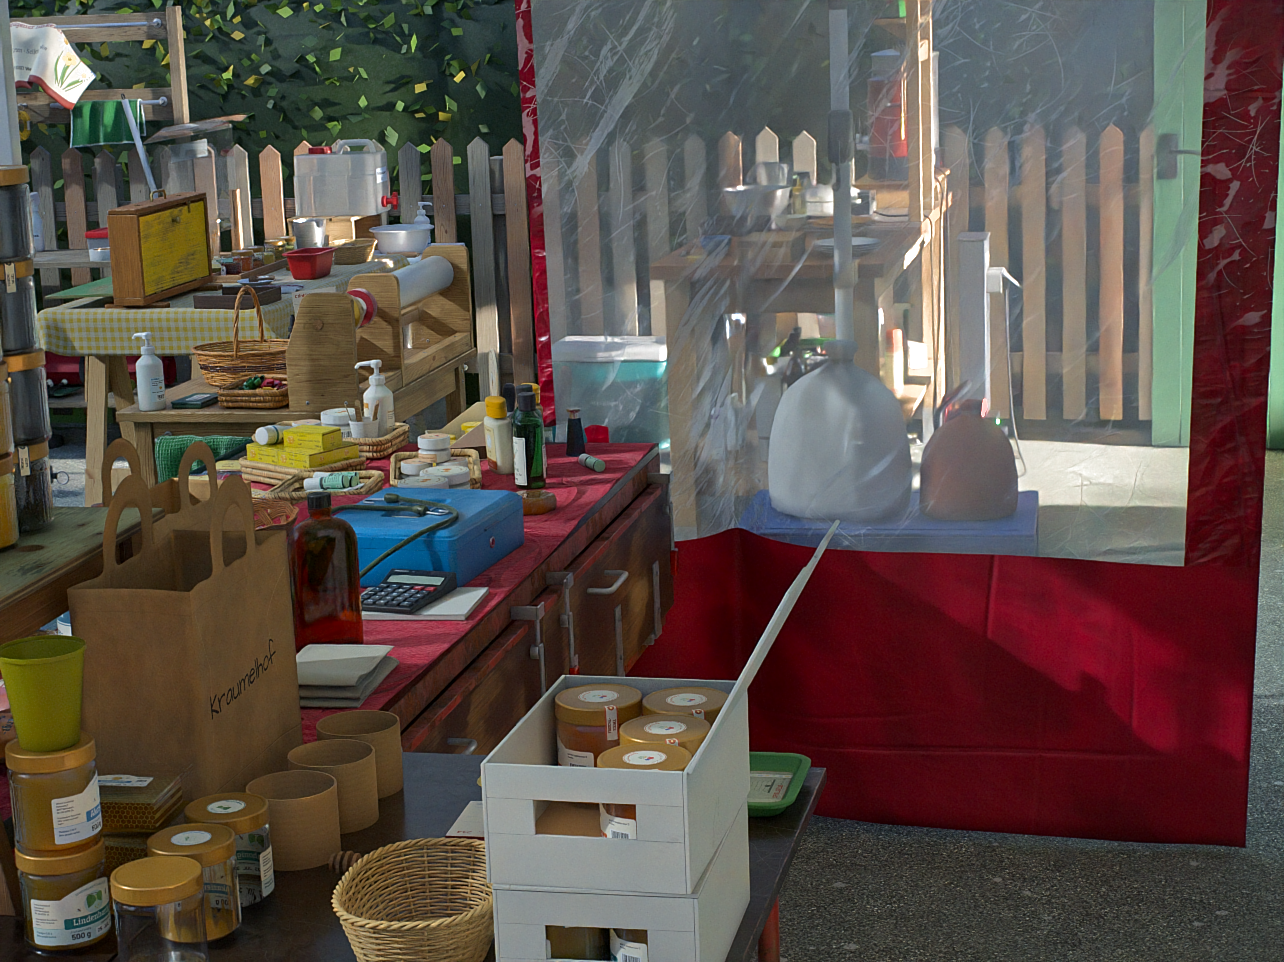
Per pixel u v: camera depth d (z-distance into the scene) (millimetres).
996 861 4488
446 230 8846
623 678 2243
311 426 4250
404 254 8209
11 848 2321
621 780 1985
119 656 2412
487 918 2101
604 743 2174
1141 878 4376
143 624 2398
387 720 2647
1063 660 4490
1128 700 4466
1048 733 4523
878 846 4588
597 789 1992
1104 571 4430
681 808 1978
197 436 4963
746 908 2246
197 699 2394
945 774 4575
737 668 4754
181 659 2391
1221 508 4357
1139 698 4461
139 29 8846
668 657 4644
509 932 2036
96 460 7171
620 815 2004
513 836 2020
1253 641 4399
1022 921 4202
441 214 8837
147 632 2398
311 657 3029
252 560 2545
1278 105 4186
